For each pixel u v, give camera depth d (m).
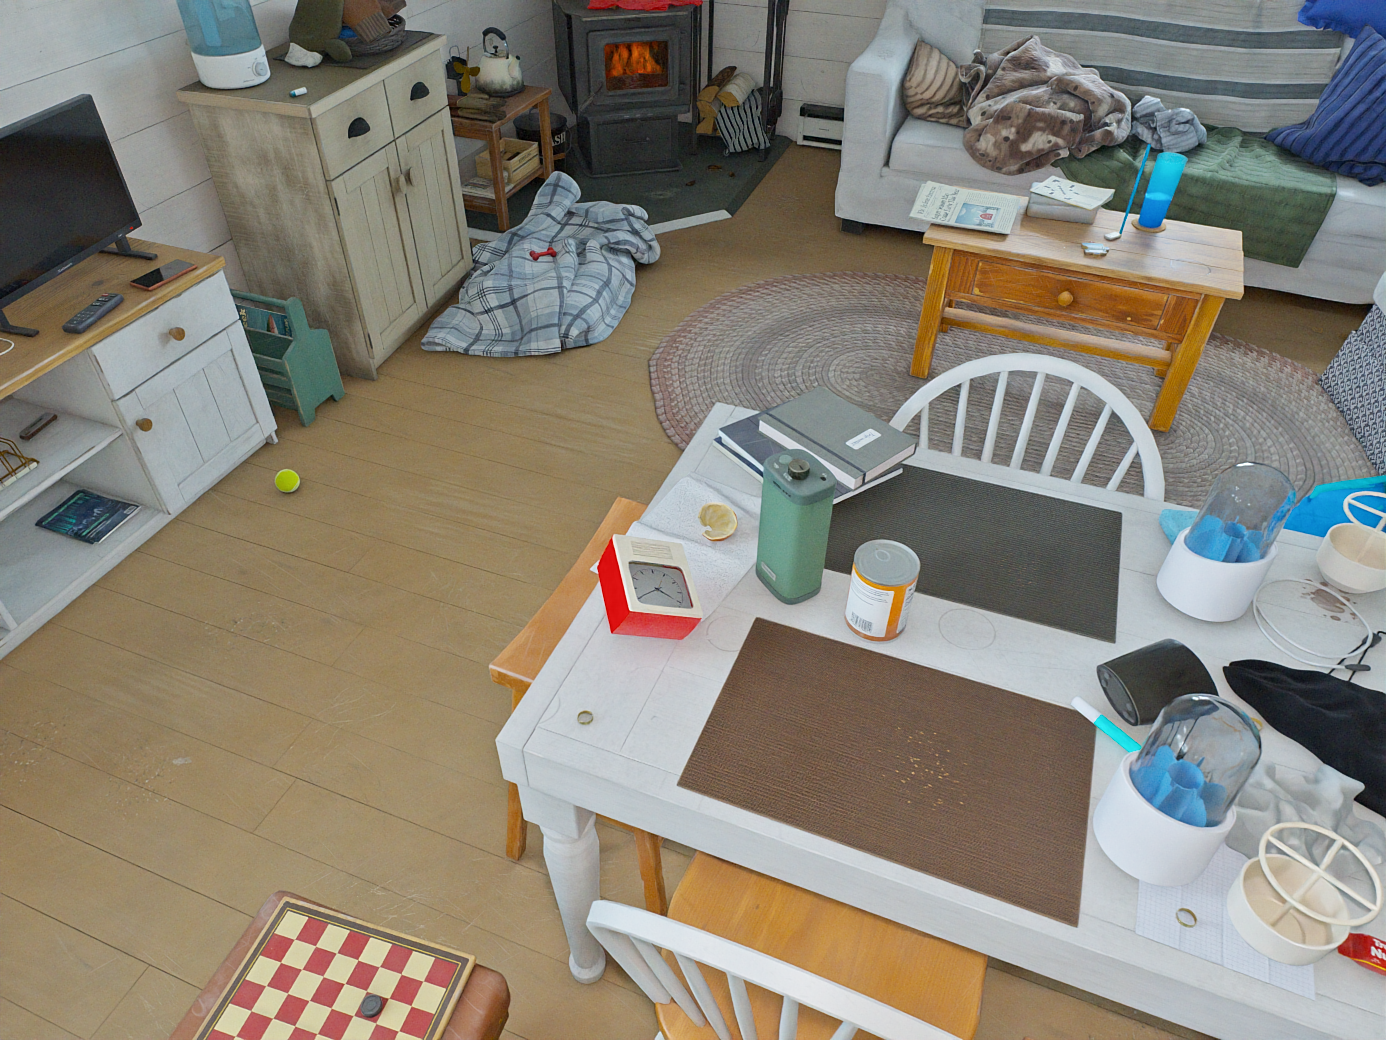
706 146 4.693
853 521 1.460
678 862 1.846
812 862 1.060
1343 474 2.757
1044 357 1.537
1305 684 1.194
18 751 2.033
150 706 2.124
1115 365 3.205
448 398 3.053
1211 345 3.306
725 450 1.581
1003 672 1.238
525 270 3.412
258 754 2.029
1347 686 1.177
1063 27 3.718
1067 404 1.563
